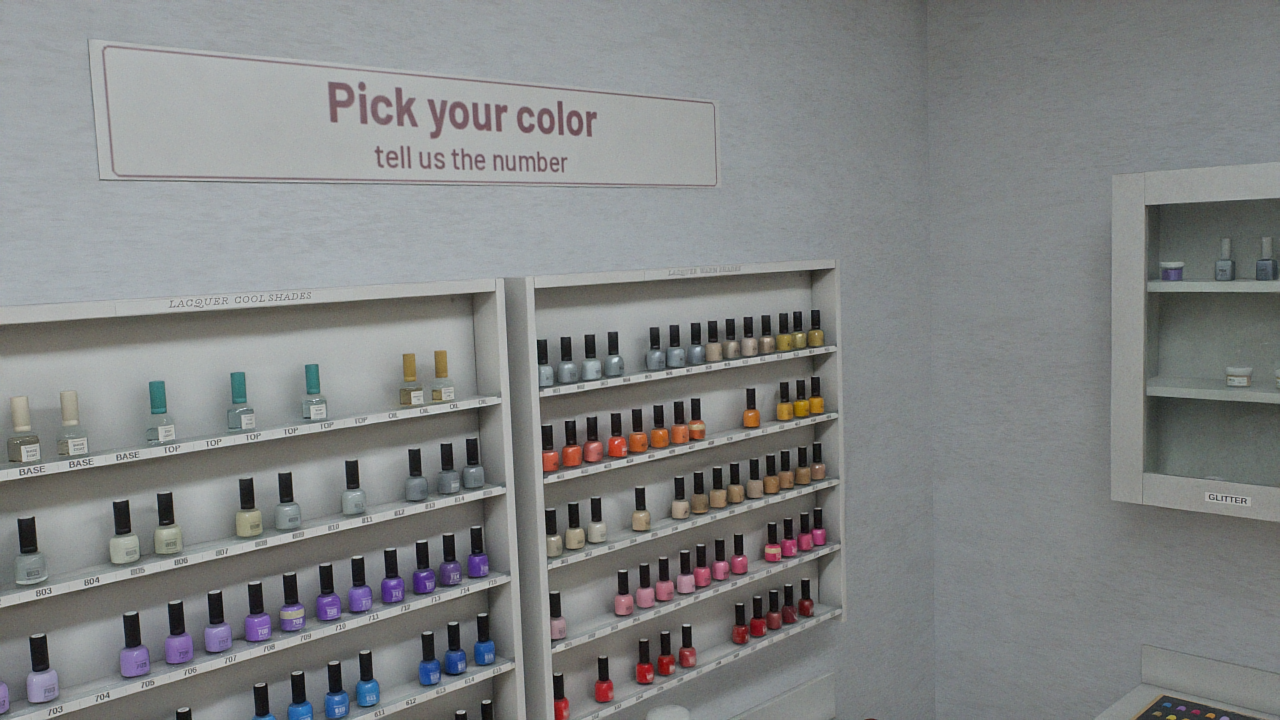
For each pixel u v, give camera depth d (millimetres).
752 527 2162
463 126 1659
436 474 1641
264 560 1459
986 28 2441
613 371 1827
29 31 1248
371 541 1570
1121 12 2236
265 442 1452
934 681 2695
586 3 1821
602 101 1852
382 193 1572
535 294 1757
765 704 2214
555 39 1779
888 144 2453
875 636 2505
